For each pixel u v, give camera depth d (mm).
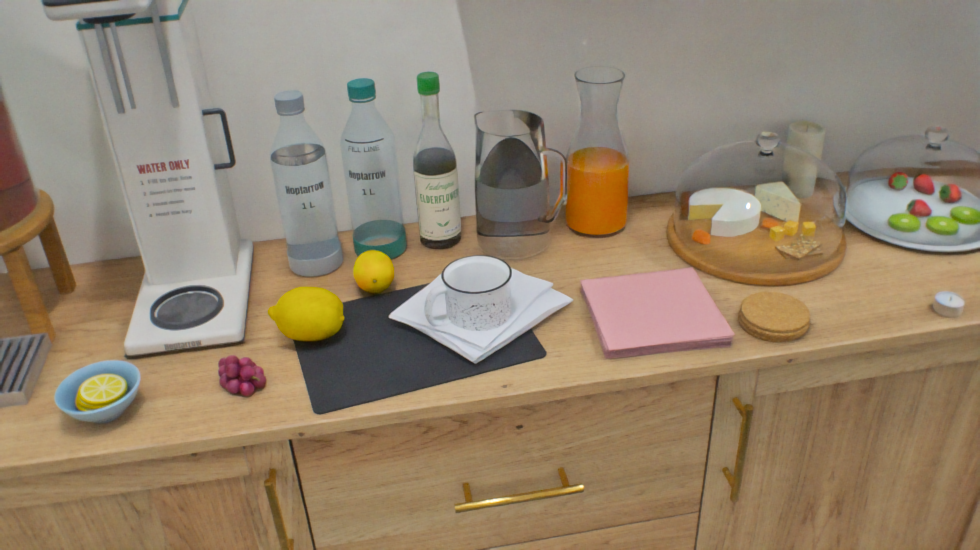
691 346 1116
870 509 1345
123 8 927
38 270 1350
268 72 1268
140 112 1118
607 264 1302
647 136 1435
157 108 1119
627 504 1221
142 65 1087
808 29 1386
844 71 1437
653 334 1122
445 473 1126
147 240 1212
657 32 1343
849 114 1482
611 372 1088
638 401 1122
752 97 1432
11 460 989
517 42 1312
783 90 1435
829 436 1237
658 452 1177
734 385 1138
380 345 1148
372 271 1217
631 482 1199
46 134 1254
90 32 1055
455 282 1169
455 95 1338
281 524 1063
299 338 1133
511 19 1292
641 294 1201
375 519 1147
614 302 1187
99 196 1318
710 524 1278
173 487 1068
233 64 1252
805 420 1210
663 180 1484
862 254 1299
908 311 1172
